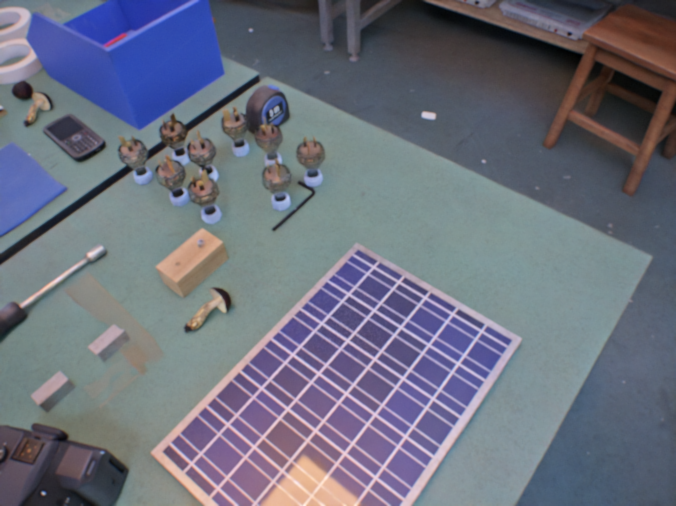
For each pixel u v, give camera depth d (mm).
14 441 522
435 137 2068
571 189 1874
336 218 784
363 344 638
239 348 659
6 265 753
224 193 825
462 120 2126
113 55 820
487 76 2301
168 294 713
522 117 2124
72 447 515
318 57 2437
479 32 2520
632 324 1537
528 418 592
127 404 619
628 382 1430
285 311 690
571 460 1312
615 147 1999
